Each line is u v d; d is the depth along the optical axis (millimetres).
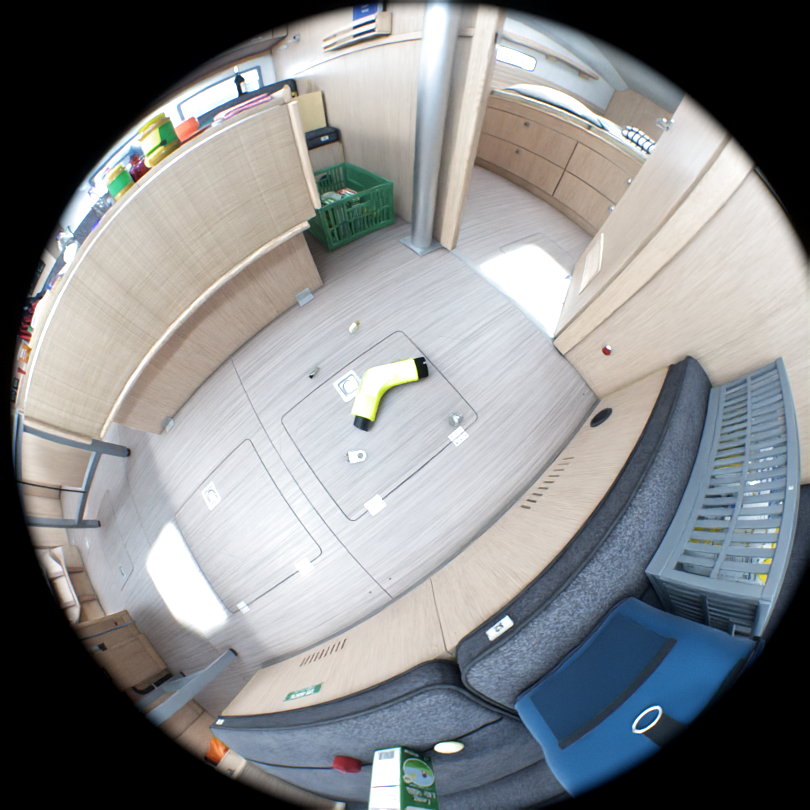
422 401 736
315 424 698
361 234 891
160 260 252
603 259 567
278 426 688
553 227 1047
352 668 318
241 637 475
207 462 636
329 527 629
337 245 867
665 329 405
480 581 415
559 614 214
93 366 207
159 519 546
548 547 360
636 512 253
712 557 143
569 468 559
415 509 659
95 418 263
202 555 547
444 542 640
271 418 692
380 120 487
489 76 177
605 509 306
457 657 244
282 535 608
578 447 615
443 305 827
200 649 399
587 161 674
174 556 519
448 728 145
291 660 442
